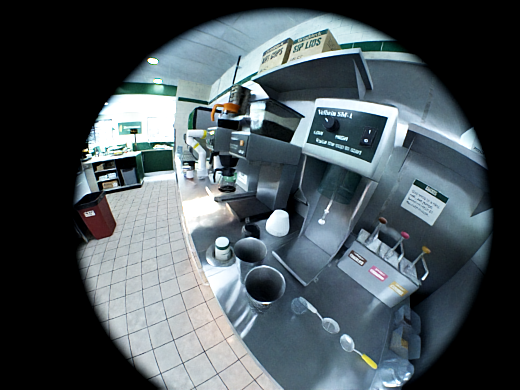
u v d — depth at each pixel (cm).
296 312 38.1
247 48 86.2
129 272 81.8
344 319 37.6
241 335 27.9
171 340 57.7
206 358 58.0
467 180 25.0
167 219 170.0
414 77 25.9
